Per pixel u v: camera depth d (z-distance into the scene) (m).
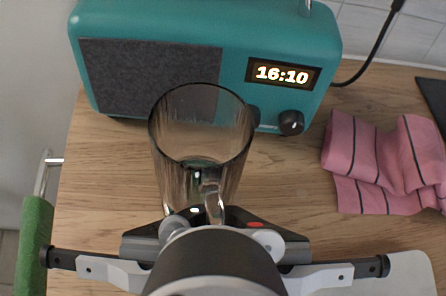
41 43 0.424
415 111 0.446
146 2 0.266
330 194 0.357
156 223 0.182
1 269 1.040
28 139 0.625
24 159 0.691
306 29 0.266
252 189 0.352
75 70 0.481
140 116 0.351
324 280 0.141
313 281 0.137
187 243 0.116
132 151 0.362
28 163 0.707
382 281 0.288
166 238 0.142
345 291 0.281
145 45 0.266
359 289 0.282
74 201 0.321
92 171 0.343
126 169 0.349
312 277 0.136
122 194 0.333
